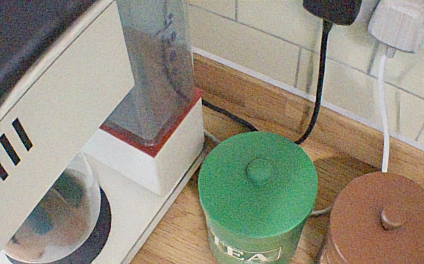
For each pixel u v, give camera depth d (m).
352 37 0.494
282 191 0.463
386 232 0.437
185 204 0.601
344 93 0.564
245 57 0.606
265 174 0.447
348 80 0.544
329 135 0.618
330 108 0.591
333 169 0.618
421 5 0.396
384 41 0.433
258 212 0.453
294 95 0.604
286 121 0.642
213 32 0.600
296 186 0.465
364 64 0.513
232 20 0.567
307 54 0.547
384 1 0.403
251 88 0.627
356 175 0.613
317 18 0.499
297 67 0.572
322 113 0.593
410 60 0.474
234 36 0.586
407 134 0.558
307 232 0.577
